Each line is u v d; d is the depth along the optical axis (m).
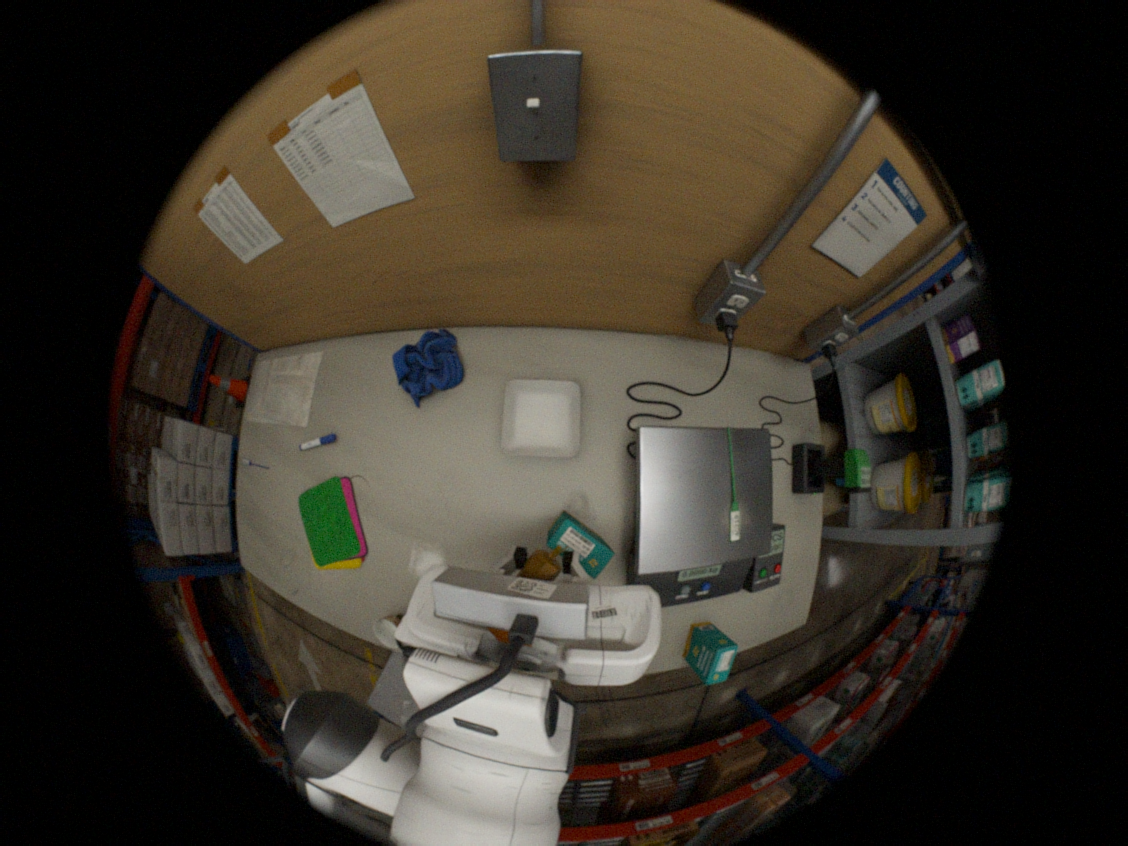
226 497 1.028
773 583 0.419
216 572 0.712
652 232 0.305
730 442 0.424
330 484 0.481
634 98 0.127
